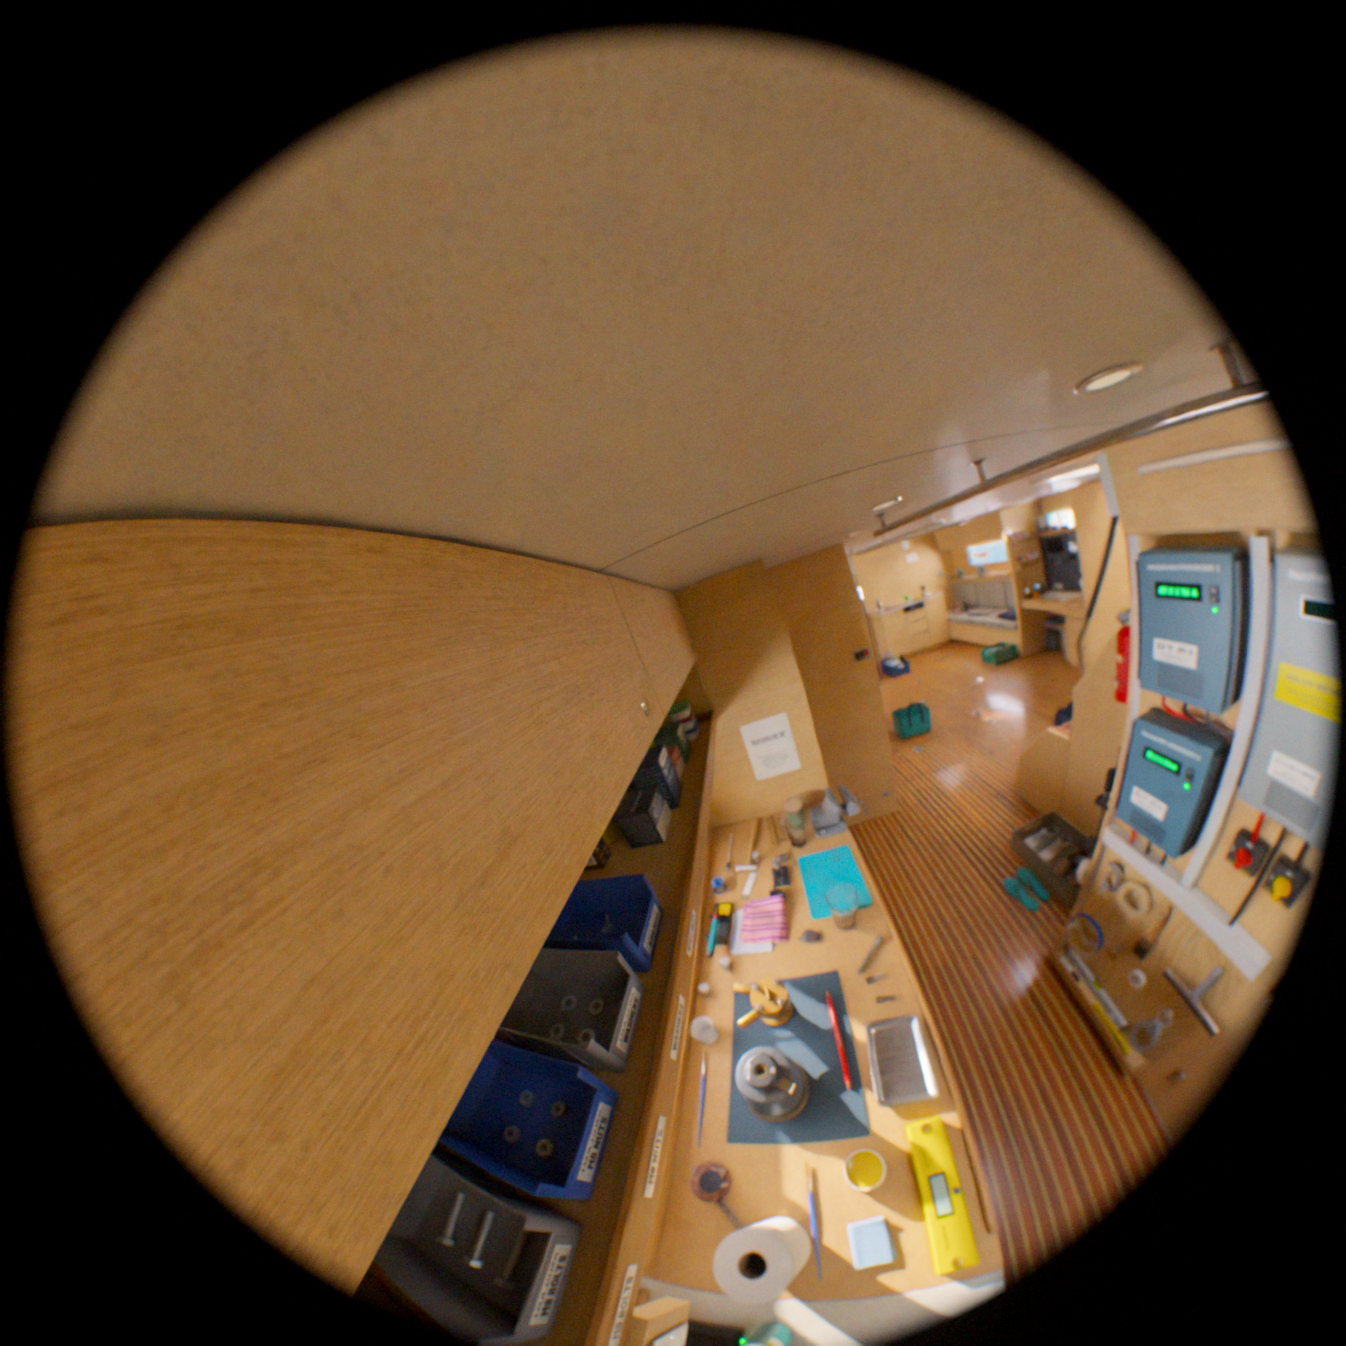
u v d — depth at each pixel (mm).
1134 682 404
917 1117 261
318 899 69
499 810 172
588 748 292
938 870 1456
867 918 743
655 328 91
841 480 405
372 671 119
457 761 155
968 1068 559
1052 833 1144
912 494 660
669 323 90
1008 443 325
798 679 1216
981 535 3303
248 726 63
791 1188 228
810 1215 170
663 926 436
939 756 2330
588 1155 138
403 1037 70
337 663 103
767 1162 289
